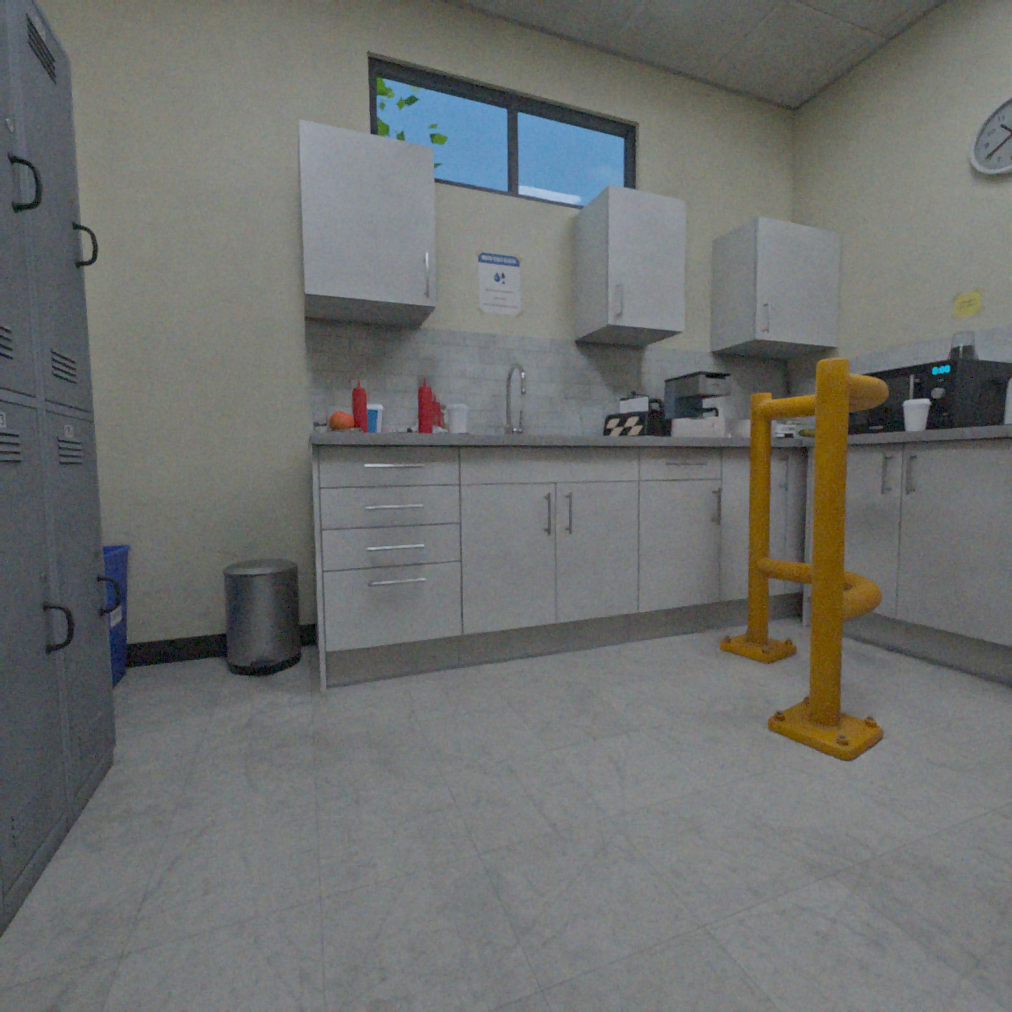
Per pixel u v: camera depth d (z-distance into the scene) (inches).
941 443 78.59
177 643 86.08
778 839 43.88
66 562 46.26
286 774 54.03
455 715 66.55
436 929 35.66
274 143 86.57
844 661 83.36
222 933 35.53
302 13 86.80
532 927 35.73
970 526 75.55
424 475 75.84
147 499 83.43
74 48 76.61
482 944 34.49
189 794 50.86
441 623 78.18
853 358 113.95
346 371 92.78
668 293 100.28
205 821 46.91
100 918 36.83
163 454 83.81
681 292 101.32
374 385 94.64
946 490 78.21
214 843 44.13
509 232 101.88
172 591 85.48
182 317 83.54
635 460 88.46
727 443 93.23
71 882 40.09
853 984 31.57
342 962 33.34
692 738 60.30
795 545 102.87
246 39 84.21
